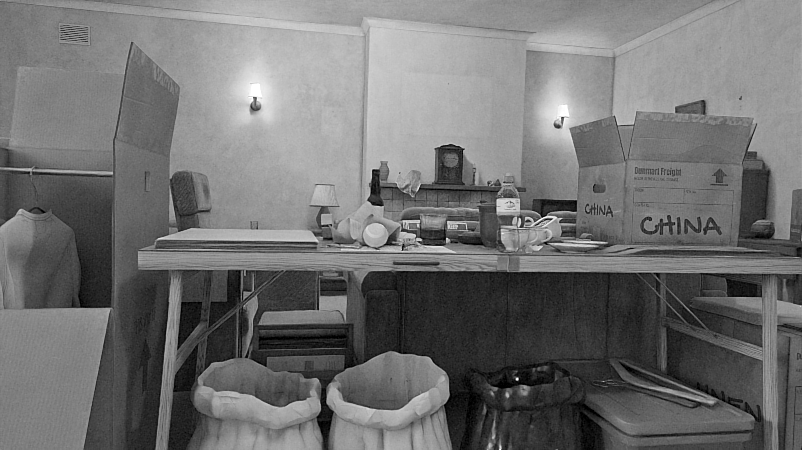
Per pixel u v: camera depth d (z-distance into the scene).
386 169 4.903
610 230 1.776
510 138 5.261
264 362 2.058
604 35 5.232
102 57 4.834
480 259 1.411
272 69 5.105
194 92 4.988
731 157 1.755
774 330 1.612
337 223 5.042
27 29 4.717
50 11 4.743
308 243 1.365
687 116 1.690
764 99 3.899
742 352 1.718
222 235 1.474
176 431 2.038
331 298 4.875
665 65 4.950
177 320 1.300
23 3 4.703
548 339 2.152
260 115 5.105
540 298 2.138
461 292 2.078
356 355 2.259
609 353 2.206
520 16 4.768
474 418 1.613
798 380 1.679
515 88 5.246
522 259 1.432
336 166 5.260
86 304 1.749
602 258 1.475
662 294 2.088
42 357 1.201
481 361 2.105
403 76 5.037
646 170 1.713
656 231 1.729
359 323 2.176
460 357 2.088
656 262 1.506
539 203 5.230
